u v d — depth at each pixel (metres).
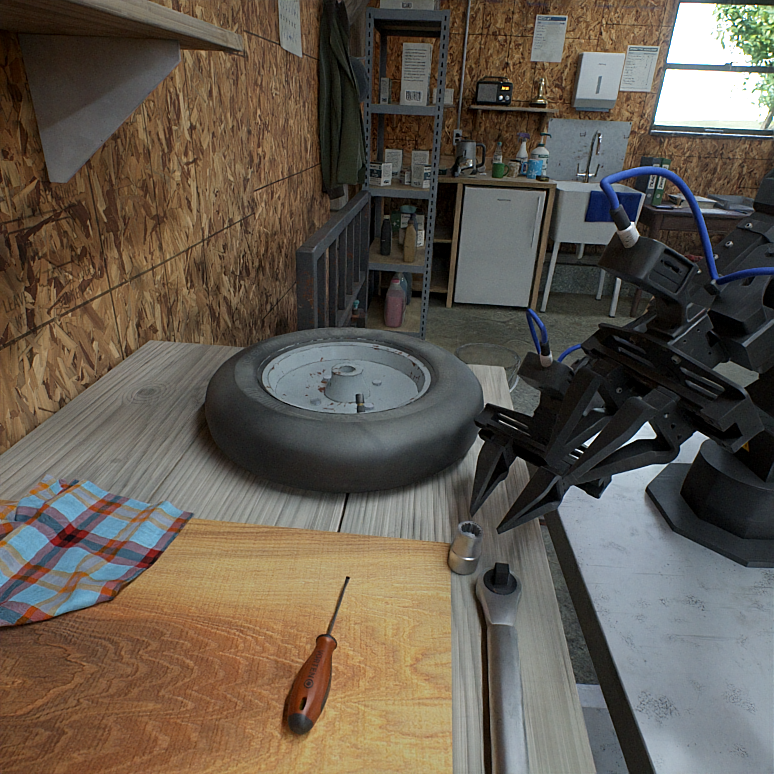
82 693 0.425
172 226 1.158
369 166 2.943
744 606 0.602
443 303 4.181
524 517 0.556
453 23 3.928
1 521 0.551
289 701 0.408
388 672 0.452
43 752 0.386
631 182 4.274
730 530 0.694
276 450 0.619
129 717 0.410
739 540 0.683
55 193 0.797
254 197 1.660
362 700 0.429
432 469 0.656
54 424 0.773
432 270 4.599
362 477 0.619
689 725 0.480
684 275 0.359
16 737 0.394
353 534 0.596
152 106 1.042
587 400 0.428
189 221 1.236
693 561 0.660
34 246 0.764
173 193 1.151
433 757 0.394
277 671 0.448
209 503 0.635
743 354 0.385
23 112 0.725
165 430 0.771
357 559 0.563
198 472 0.687
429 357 0.816
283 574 0.541
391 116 4.117
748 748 0.465
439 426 0.655
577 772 0.391
